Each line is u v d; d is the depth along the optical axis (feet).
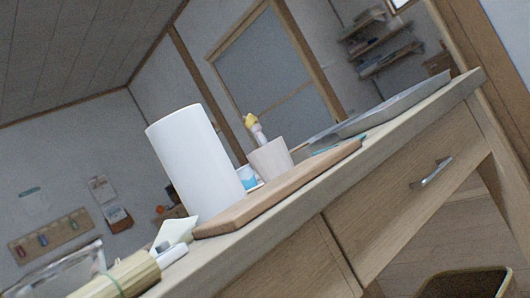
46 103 15.471
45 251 14.742
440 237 7.995
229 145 14.716
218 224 2.061
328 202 2.131
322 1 19.208
